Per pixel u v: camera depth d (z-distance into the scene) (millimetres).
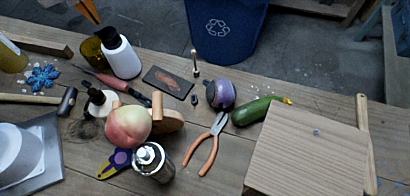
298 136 379
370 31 1760
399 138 546
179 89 630
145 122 406
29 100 633
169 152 563
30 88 676
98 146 580
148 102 621
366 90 1528
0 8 2139
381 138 549
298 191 340
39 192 536
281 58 1689
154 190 523
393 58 1239
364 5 1770
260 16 1348
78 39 757
